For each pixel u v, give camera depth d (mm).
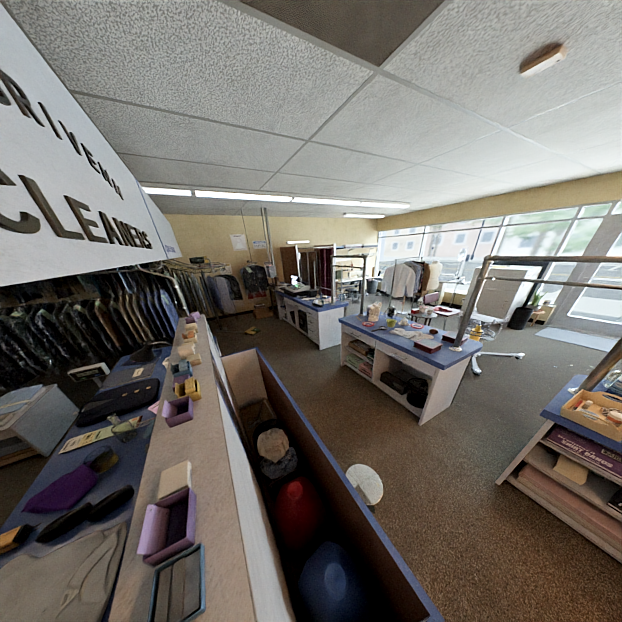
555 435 953
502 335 3067
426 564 930
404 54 762
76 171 512
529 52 781
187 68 769
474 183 2578
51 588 505
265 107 1002
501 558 935
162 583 243
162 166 1597
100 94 869
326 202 2901
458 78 889
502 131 1354
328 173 1946
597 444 882
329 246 4195
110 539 587
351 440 1542
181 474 356
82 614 465
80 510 645
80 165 549
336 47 720
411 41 714
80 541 583
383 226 5470
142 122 1064
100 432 959
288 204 3191
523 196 3119
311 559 706
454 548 973
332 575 590
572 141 1556
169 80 817
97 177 651
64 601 486
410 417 1717
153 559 256
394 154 1612
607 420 814
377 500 986
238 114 1043
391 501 1164
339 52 739
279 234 4447
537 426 1572
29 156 348
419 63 804
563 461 1021
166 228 2468
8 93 350
